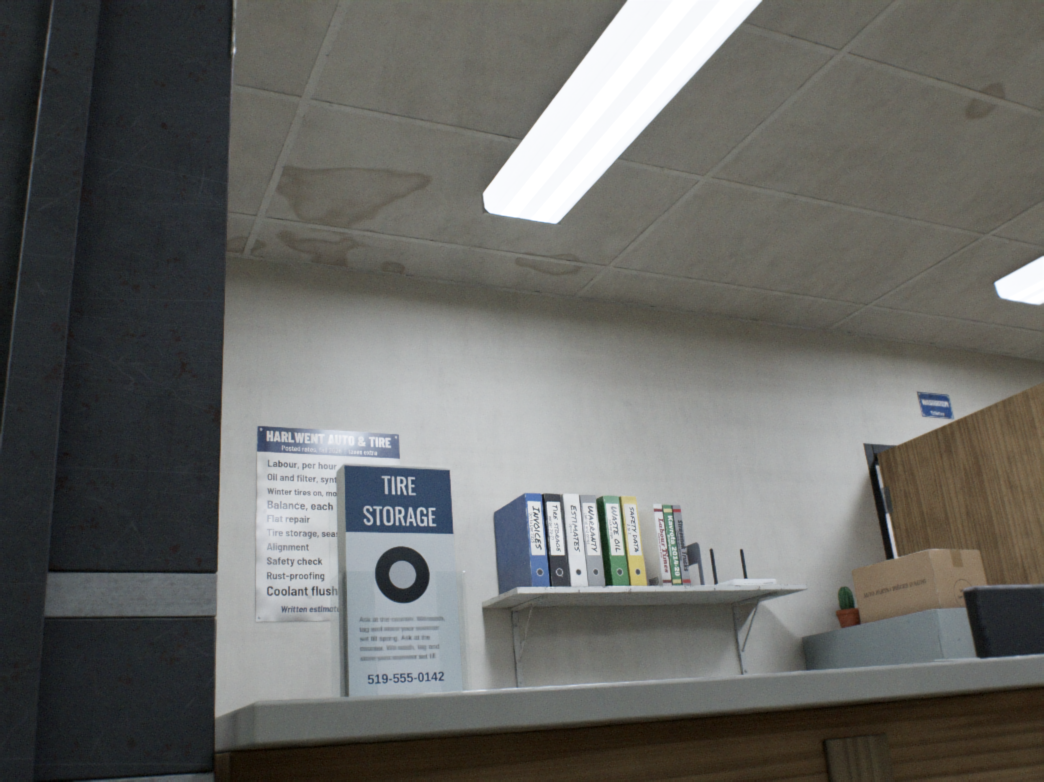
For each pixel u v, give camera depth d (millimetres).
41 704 651
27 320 720
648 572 3266
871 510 3986
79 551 694
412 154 2756
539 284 3594
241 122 2555
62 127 784
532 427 3459
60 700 656
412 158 2775
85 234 776
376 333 3334
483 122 2642
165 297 785
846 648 3394
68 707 657
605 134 2617
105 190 795
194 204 824
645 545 3296
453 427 3331
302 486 3041
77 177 774
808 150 2890
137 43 854
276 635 2855
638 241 3335
